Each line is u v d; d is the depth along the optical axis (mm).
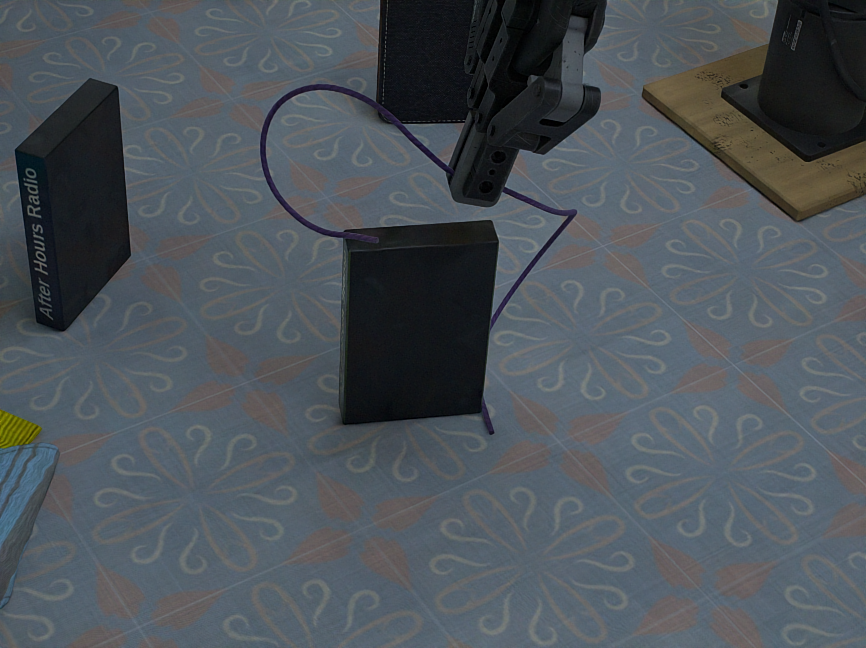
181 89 1044
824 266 952
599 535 793
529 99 676
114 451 814
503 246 948
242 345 875
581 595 765
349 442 828
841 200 992
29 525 764
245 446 822
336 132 1020
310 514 792
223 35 1092
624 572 777
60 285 855
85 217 858
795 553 792
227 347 874
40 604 744
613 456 832
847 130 1027
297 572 766
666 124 1047
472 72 751
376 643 739
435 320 801
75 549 768
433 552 779
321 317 895
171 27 1096
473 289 792
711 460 834
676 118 1043
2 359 857
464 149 745
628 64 1095
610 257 947
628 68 1092
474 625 749
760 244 964
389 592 760
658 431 846
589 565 779
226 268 920
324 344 880
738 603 767
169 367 860
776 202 989
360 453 823
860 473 833
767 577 780
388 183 986
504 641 744
